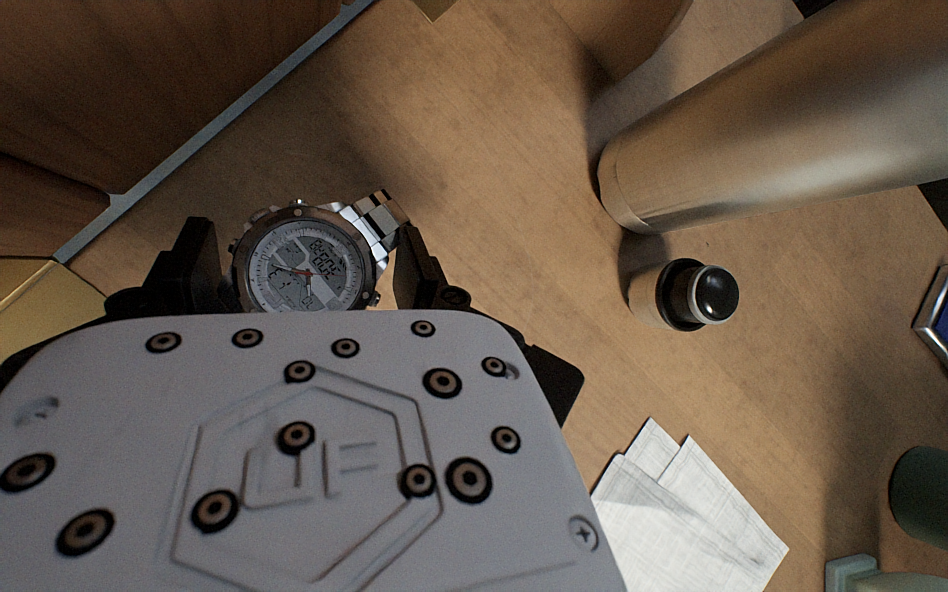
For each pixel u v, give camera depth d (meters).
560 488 0.072
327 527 0.059
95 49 0.105
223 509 0.057
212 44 0.142
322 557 0.056
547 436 0.081
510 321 0.235
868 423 0.323
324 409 0.075
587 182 0.252
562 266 0.246
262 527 0.057
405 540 0.059
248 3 0.140
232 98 0.187
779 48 0.148
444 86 0.227
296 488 0.061
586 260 0.251
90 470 0.059
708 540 0.267
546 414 0.086
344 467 0.065
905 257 0.342
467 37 0.232
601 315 0.253
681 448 0.265
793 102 0.140
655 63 0.270
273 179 0.200
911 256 0.344
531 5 0.244
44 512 0.054
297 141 0.204
